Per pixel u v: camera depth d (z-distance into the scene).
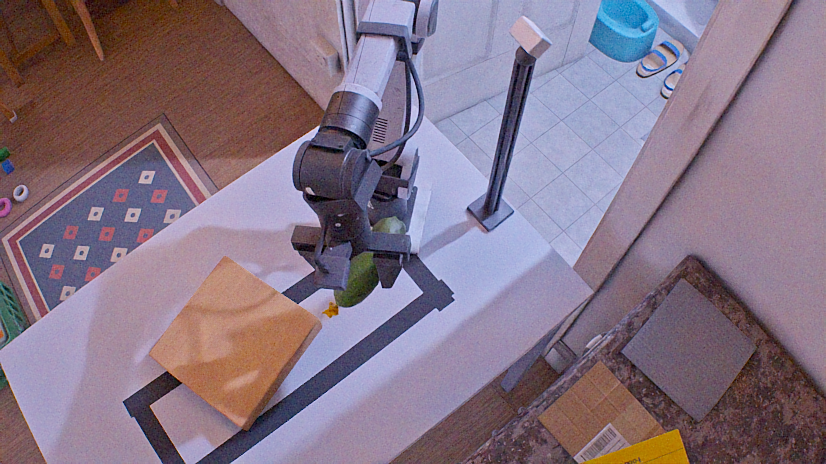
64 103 2.211
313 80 2.059
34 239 1.952
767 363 0.878
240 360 0.948
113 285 1.048
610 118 2.177
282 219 1.107
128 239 1.955
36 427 0.931
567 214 2.010
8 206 1.986
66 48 2.340
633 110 2.195
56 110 2.198
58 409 0.947
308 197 0.710
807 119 0.632
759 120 0.698
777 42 0.607
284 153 1.166
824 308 0.769
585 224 1.995
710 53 0.688
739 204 0.814
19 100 2.226
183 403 0.962
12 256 1.922
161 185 2.043
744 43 0.631
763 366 0.876
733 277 0.914
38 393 0.957
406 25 0.730
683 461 0.753
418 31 0.769
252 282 1.004
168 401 0.963
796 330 0.846
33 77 2.277
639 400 0.858
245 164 2.084
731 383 0.862
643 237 1.065
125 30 2.371
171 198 2.021
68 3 2.360
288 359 0.950
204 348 0.955
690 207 0.911
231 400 0.920
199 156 2.099
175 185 2.043
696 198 0.887
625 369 0.879
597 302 1.357
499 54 1.992
